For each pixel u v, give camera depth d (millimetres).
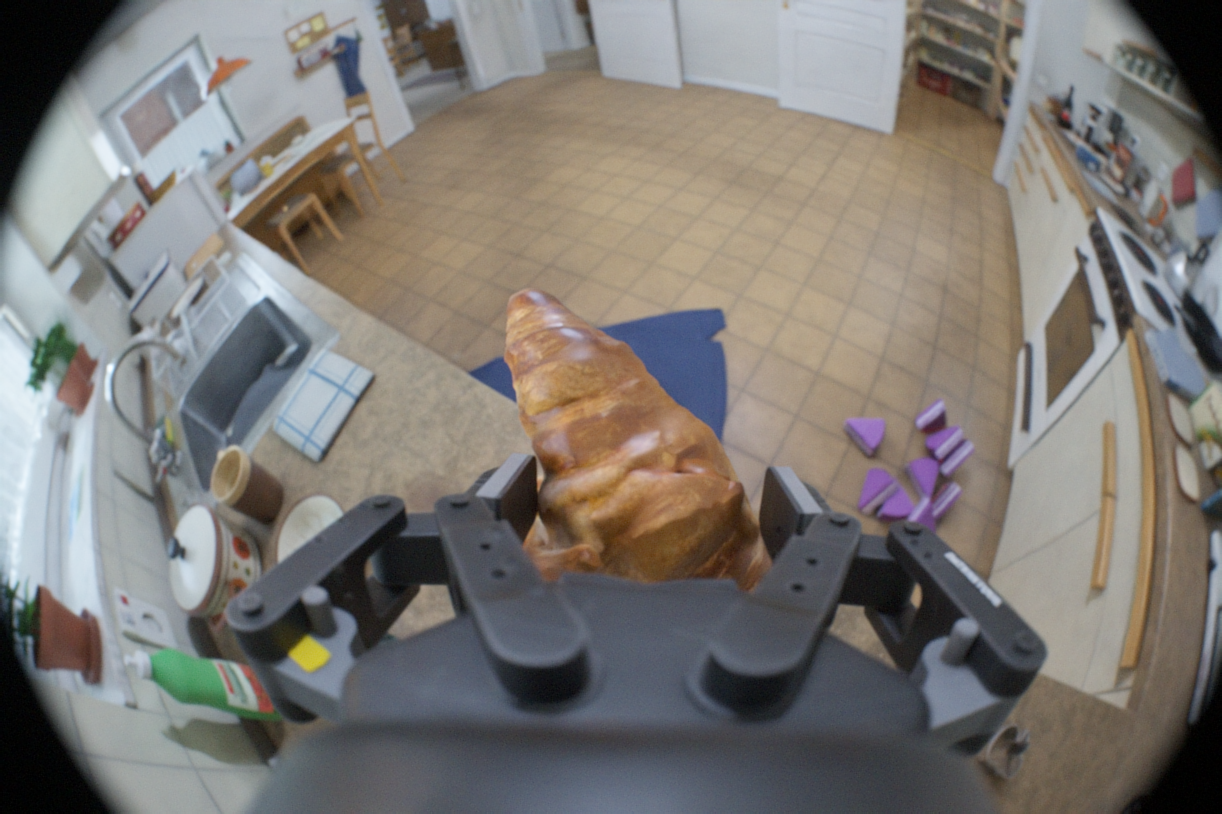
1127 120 733
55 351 338
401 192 2745
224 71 1161
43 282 316
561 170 2490
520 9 3183
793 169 2266
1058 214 1087
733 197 2141
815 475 1354
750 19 2409
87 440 378
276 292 793
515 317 159
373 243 2419
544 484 145
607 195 2262
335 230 2456
